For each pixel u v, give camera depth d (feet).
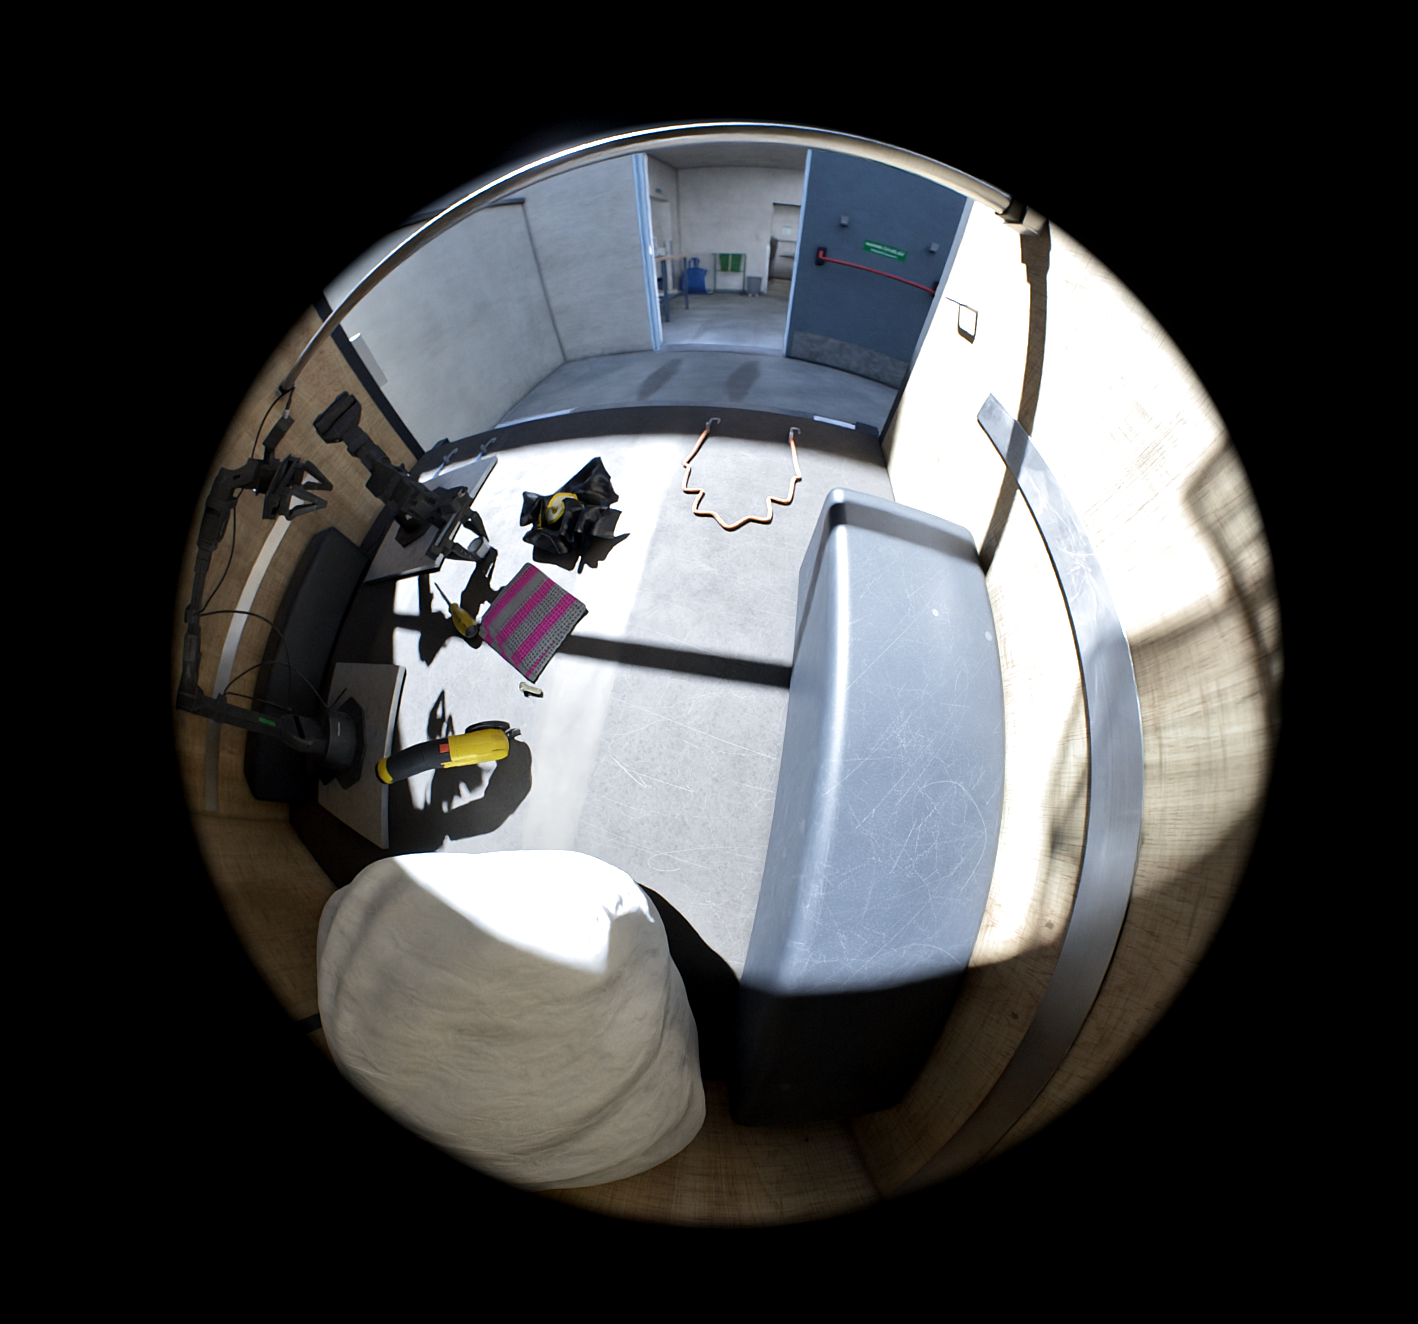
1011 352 0.513
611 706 1.475
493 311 2.809
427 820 1.241
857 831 0.729
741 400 4.950
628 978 0.556
